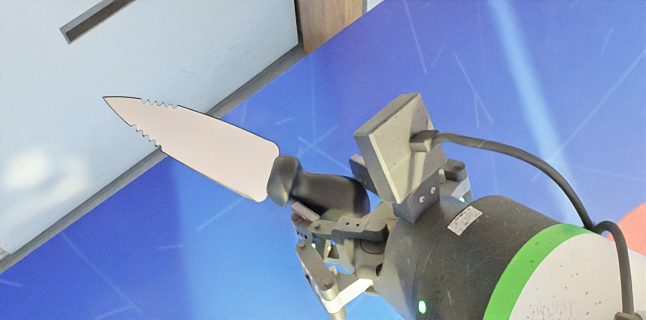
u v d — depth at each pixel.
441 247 0.387
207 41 1.392
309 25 1.491
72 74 1.210
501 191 0.655
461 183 0.498
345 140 0.676
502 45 0.707
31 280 0.636
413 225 0.427
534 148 0.669
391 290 0.436
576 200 0.375
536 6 0.721
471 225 0.385
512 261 0.352
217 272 0.635
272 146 0.557
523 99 0.687
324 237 0.499
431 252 0.391
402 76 0.698
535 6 0.721
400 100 0.420
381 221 0.470
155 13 1.236
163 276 0.635
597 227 0.372
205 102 1.543
